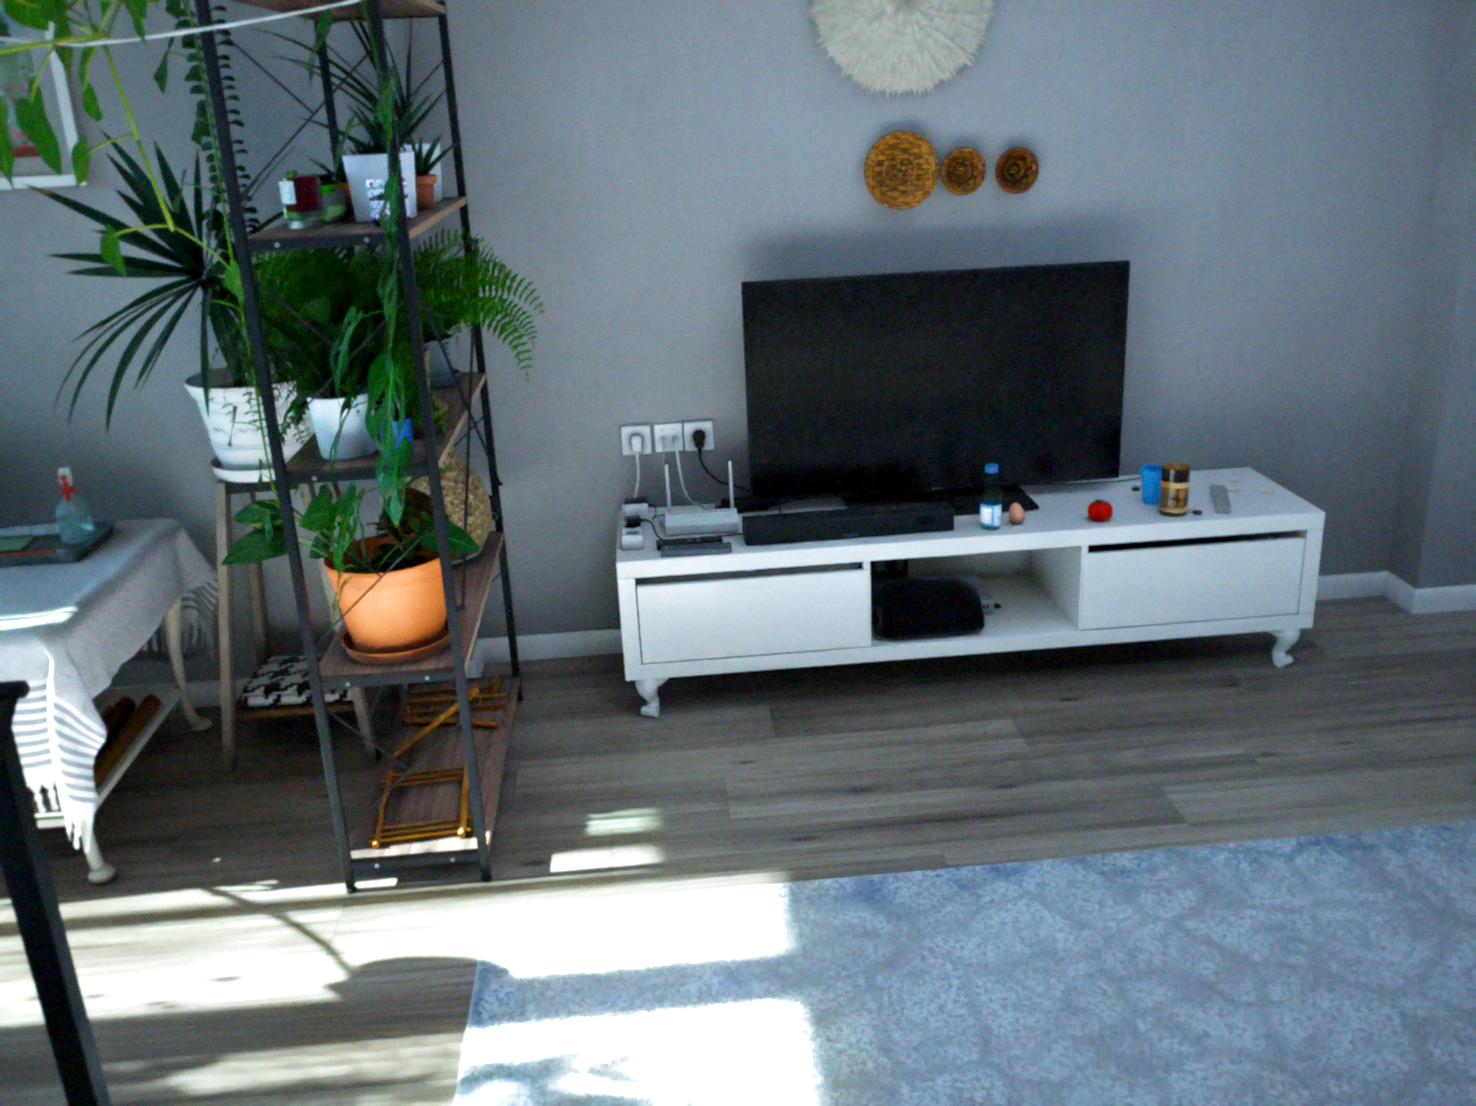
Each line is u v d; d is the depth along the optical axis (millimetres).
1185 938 2480
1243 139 3576
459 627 2605
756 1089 2156
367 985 2473
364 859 2757
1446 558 3876
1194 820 2889
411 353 2536
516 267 3523
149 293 2808
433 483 2488
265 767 3320
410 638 2662
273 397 2420
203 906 2745
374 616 2622
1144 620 3504
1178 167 3586
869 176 3489
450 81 3081
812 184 3518
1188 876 2671
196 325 3346
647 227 3518
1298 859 2710
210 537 3533
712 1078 2184
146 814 3120
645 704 3568
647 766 3237
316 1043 2324
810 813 2992
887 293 3451
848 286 3436
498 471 3705
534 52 3349
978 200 3570
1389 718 3295
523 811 3058
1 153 1189
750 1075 2187
